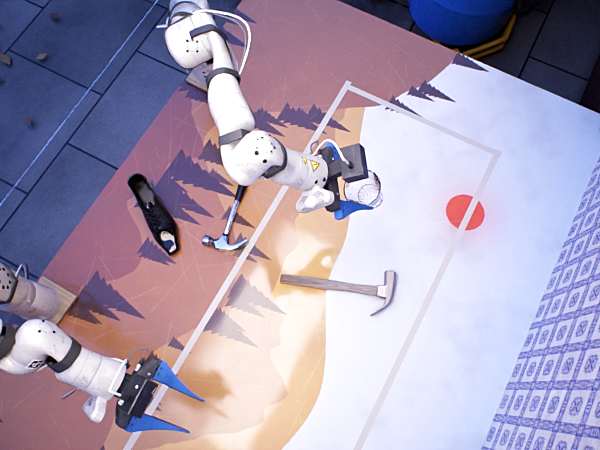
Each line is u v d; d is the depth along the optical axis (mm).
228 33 1698
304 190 987
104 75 2488
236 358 1354
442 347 1360
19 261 2183
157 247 1457
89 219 1486
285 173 911
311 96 1617
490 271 1427
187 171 1534
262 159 848
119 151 2352
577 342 1067
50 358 925
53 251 2196
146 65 2505
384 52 1669
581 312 1120
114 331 1380
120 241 1463
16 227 2234
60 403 1320
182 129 1581
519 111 1594
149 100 2440
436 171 1528
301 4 1736
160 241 1424
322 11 1725
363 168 946
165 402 1319
